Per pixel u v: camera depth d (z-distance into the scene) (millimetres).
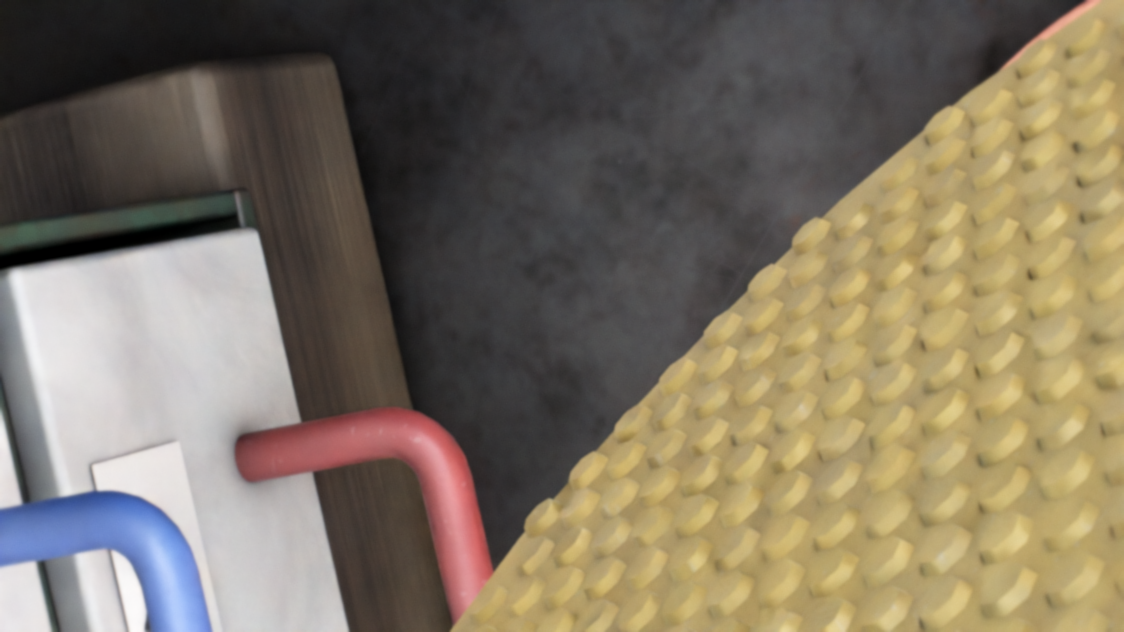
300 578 427
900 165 192
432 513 406
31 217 461
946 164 187
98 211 409
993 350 159
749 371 187
